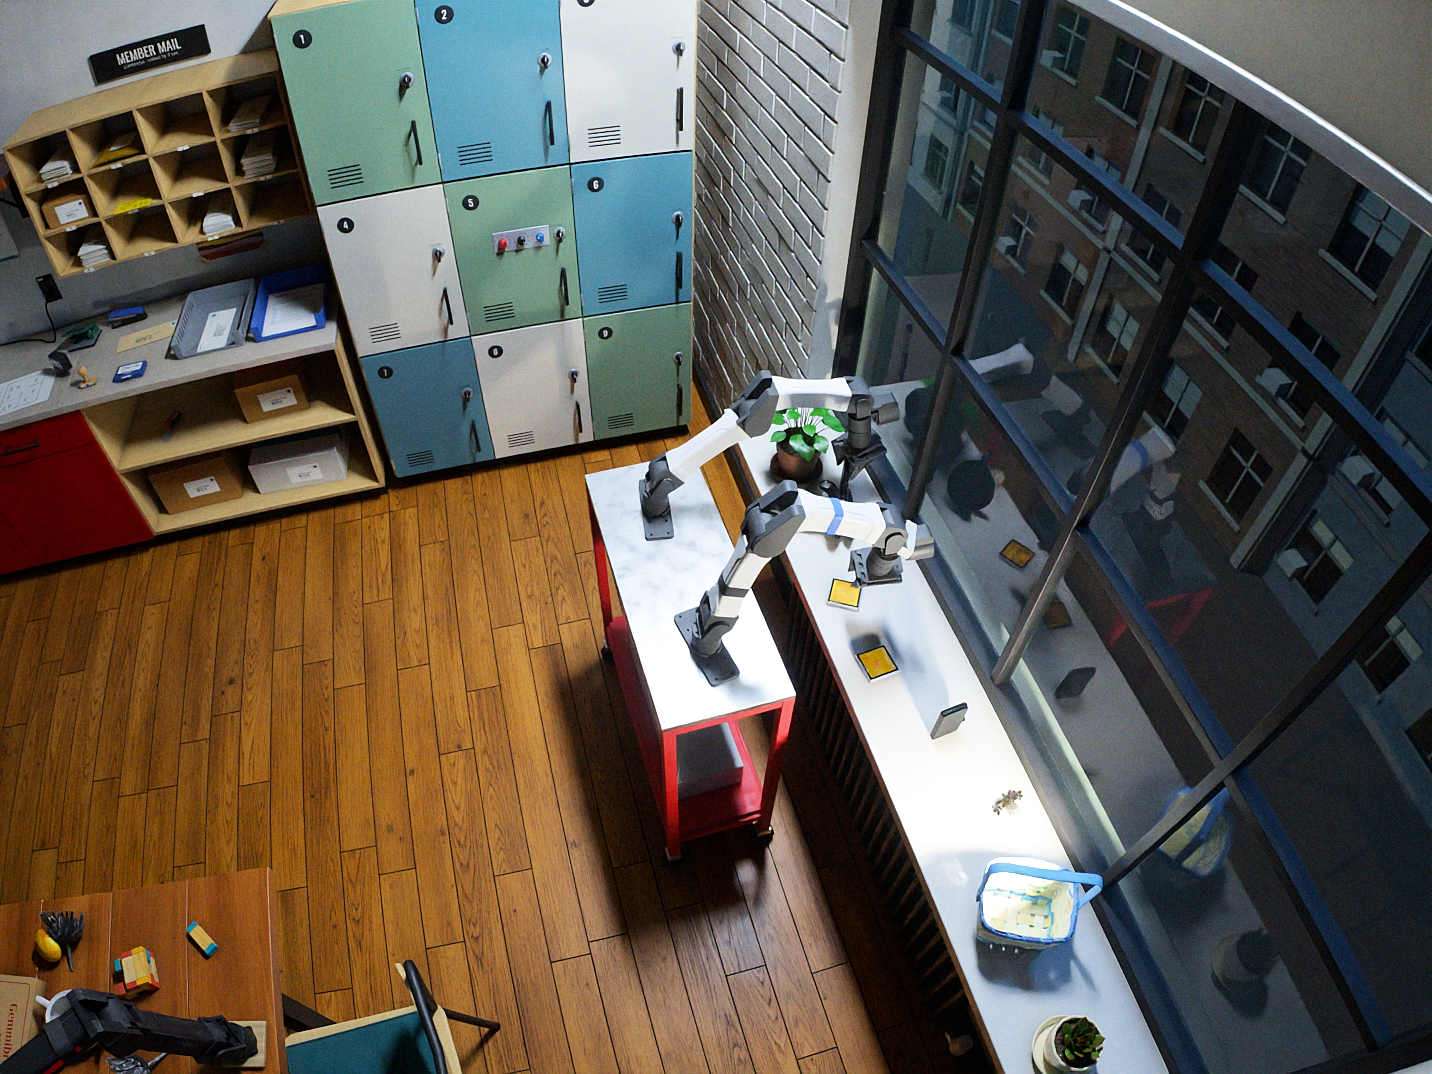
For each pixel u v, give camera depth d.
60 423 2.465
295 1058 1.564
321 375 3.052
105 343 2.635
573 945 2.216
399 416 2.996
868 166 1.877
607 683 2.768
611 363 3.109
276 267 2.911
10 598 2.854
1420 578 0.784
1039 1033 1.374
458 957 2.171
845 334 2.251
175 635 2.798
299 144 2.175
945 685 1.866
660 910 2.294
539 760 2.579
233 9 2.182
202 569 2.998
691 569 2.010
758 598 3.012
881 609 1.997
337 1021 2.023
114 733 2.524
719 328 3.182
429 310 2.715
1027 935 1.496
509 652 2.829
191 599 2.905
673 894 2.326
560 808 2.481
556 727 2.656
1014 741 1.760
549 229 2.629
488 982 2.133
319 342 2.615
